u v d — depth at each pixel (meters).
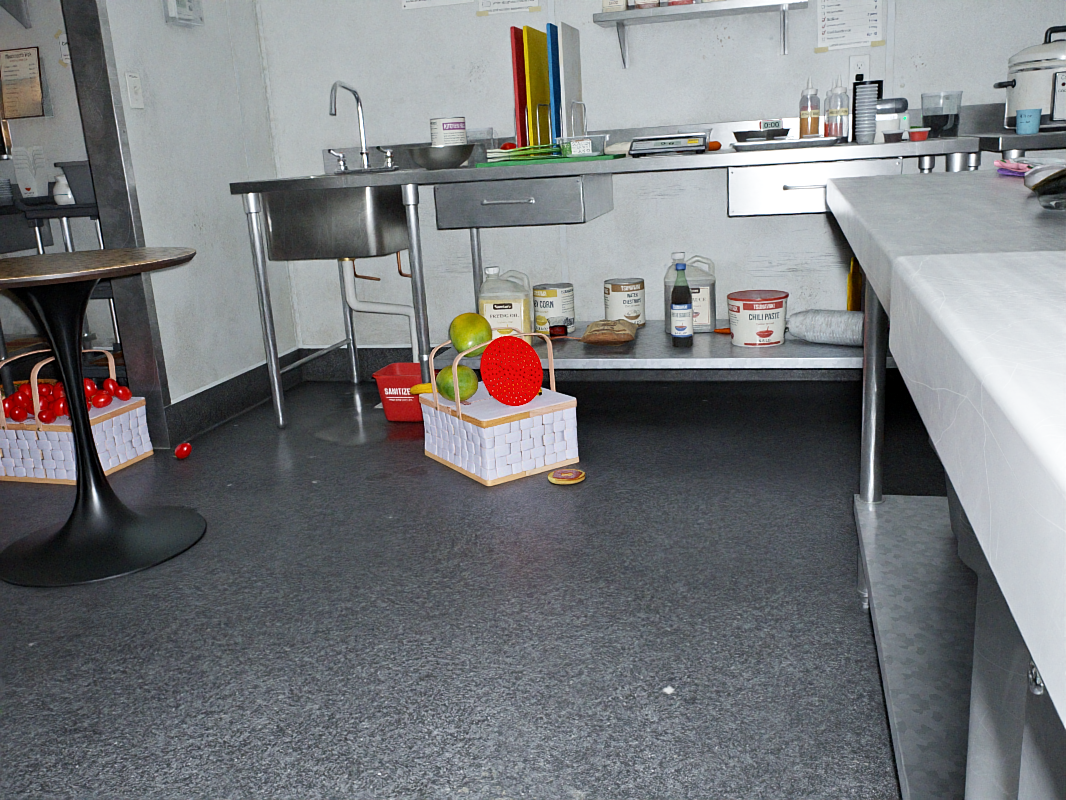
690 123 3.622
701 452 2.991
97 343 4.570
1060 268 0.318
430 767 1.539
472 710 1.688
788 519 2.430
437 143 3.514
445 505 2.681
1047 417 0.163
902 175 1.738
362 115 3.672
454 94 3.822
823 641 1.840
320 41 3.904
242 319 3.856
